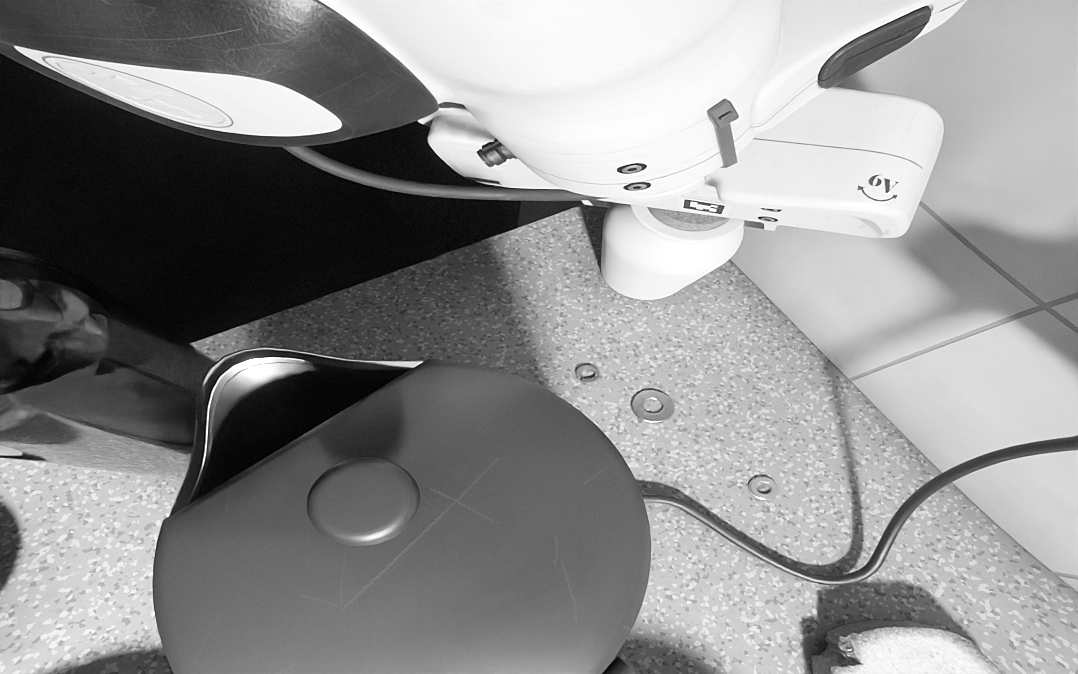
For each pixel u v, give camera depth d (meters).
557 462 0.175
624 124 0.169
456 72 0.143
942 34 0.256
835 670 0.338
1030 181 0.258
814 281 0.395
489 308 0.433
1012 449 0.282
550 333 0.428
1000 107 0.253
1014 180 0.263
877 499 0.394
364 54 0.137
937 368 0.353
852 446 0.406
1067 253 0.263
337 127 0.166
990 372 0.326
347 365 0.193
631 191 0.219
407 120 0.167
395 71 0.146
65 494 0.371
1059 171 0.249
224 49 0.130
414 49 0.137
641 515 0.174
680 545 0.376
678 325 0.435
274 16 0.124
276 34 0.127
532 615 0.159
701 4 0.127
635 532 0.171
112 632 0.345
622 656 0.351
